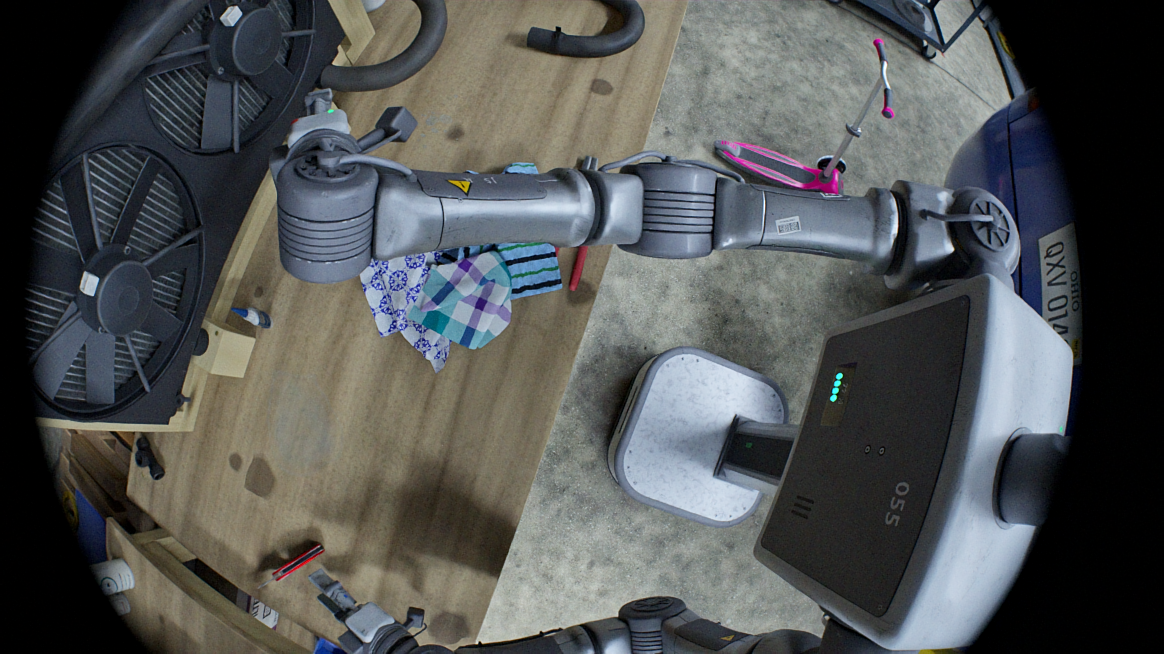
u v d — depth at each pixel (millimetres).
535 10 784
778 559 387
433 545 599
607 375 1442
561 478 1380
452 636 570
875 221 347
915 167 1614
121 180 338
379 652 437
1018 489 184
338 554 593
